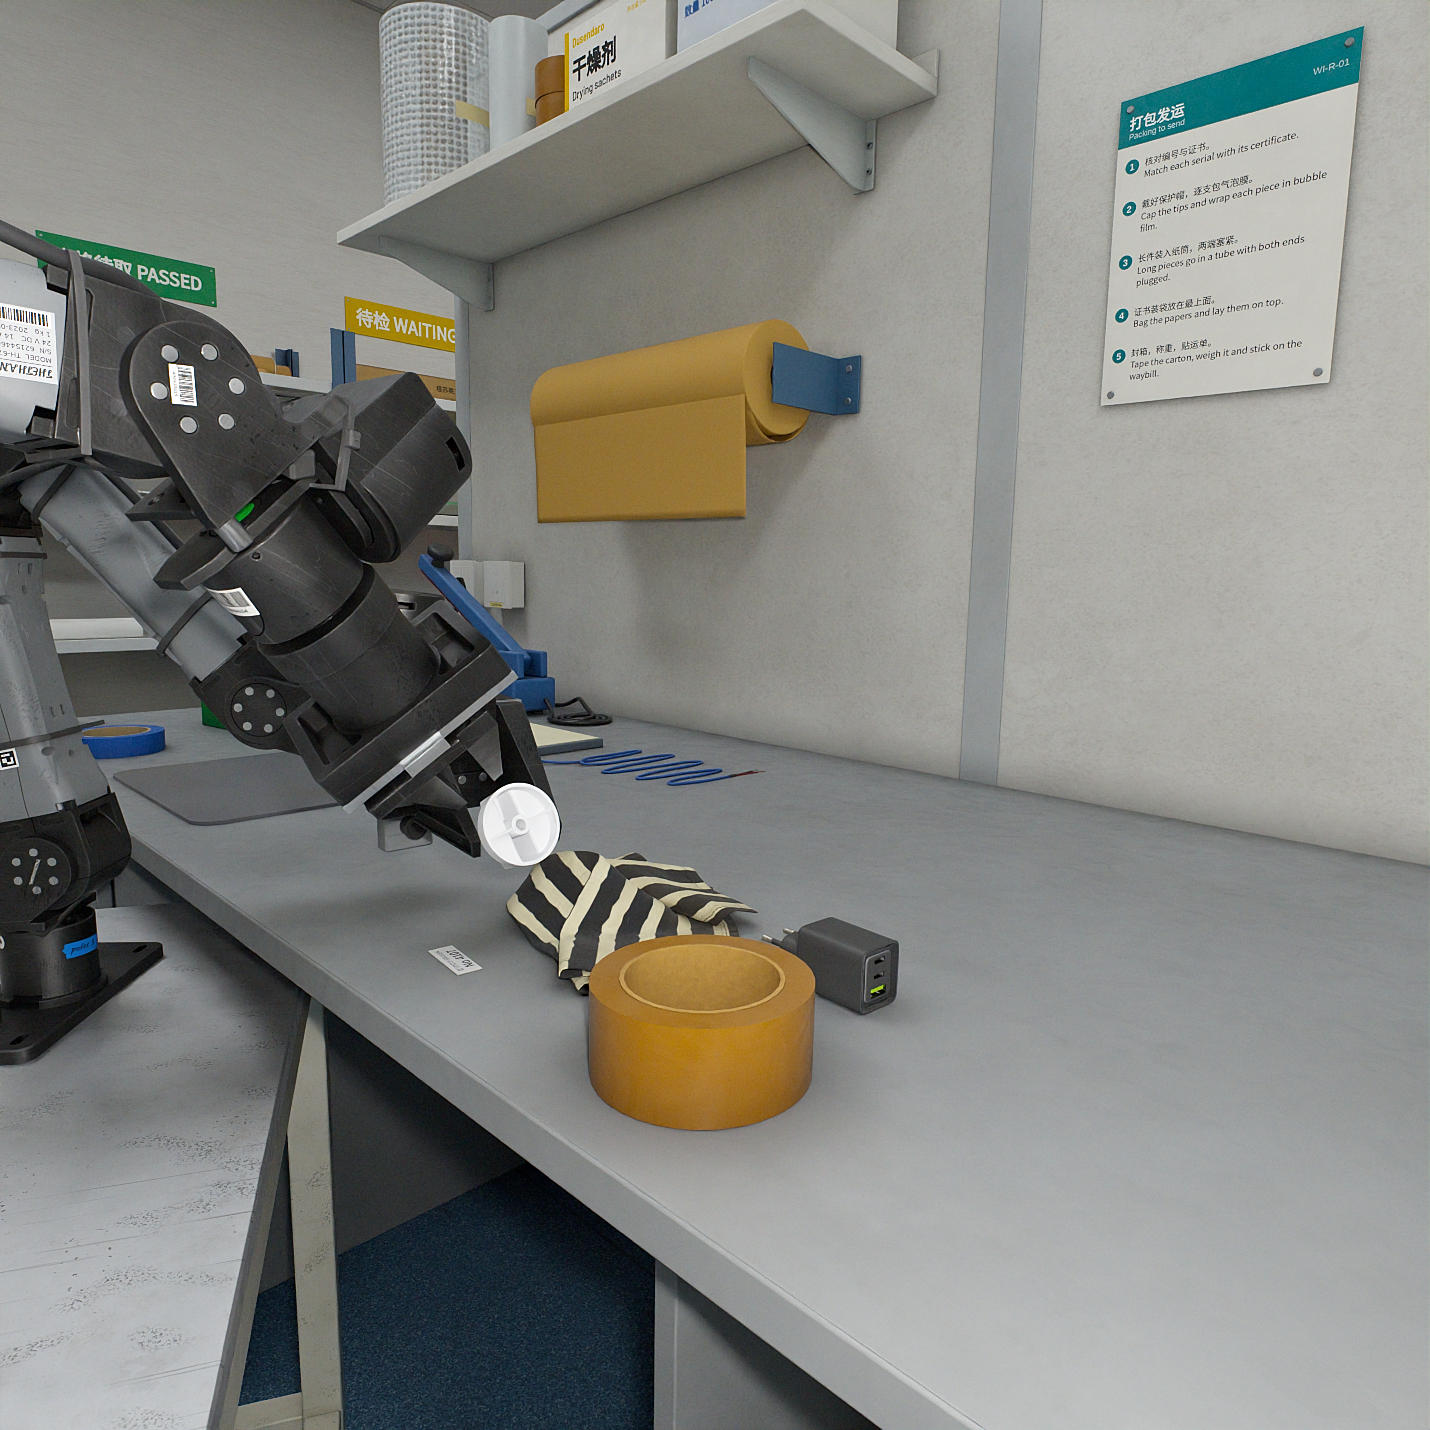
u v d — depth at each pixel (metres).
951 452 1.142
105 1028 0.679
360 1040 1.399
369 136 3.374
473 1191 1.705
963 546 1.142
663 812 0.980
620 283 1.524
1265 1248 0.355
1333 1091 0.466
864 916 0.694
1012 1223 0.367
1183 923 0.692
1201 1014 0.547
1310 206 0.862
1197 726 0.975
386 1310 1.426
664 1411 0.475
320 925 0.656
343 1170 1.403
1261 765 0.937
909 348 1.170
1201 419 0.947
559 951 0.581
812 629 1.314
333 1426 0.997
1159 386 0.967
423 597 0.676
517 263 1.710
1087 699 1.053
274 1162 0.583
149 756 1.208
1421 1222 0.371
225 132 3.052
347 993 0.563
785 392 1.174
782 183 1.282
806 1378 0.549
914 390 1.170
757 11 1.033
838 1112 0.441
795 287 1.282
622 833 0.900
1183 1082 0.473
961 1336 0.312
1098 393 1.015
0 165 2.664
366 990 0.558
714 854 0.839
